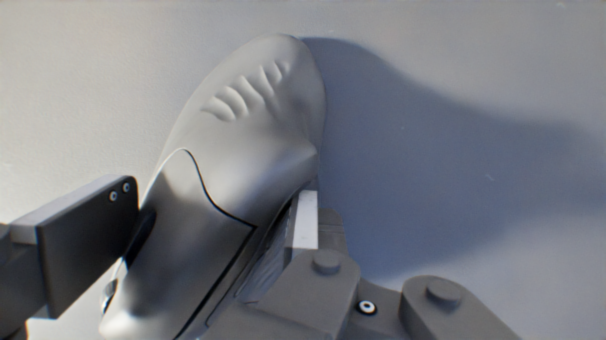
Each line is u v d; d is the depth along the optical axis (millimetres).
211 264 80
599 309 150
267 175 82
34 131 141
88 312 133
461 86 160
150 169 143
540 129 161
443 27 164
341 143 151
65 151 141
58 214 73
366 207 148
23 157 139
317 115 139
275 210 87
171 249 79
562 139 161
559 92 164
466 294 56
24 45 146
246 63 135
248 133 92
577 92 165
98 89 146
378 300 60
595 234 155
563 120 162
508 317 147
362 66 158
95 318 133
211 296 83
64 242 74
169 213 87
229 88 128
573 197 157
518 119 160
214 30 154
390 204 149
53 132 142
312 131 135
